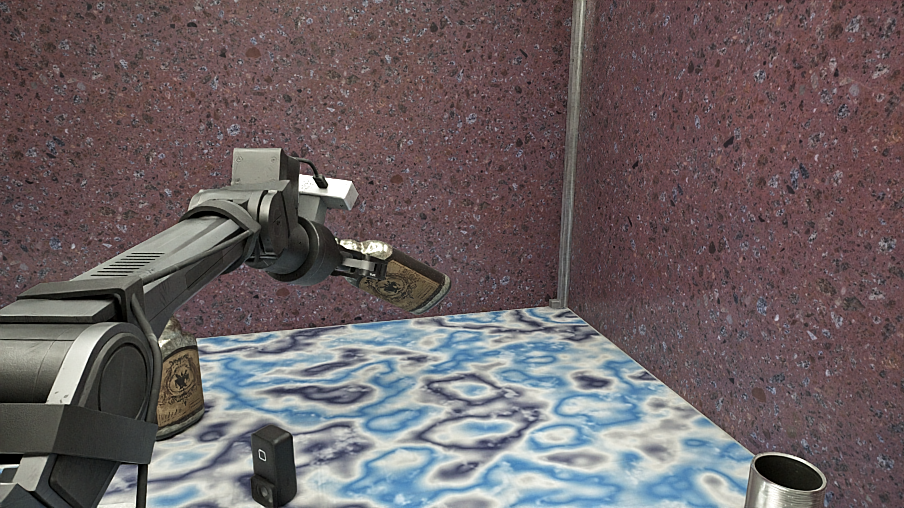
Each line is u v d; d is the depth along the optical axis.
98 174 1.081
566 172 1.292
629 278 1.108
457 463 0.803
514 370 1.067
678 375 0.982
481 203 1.277
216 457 0.815
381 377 1.039
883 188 0.622
